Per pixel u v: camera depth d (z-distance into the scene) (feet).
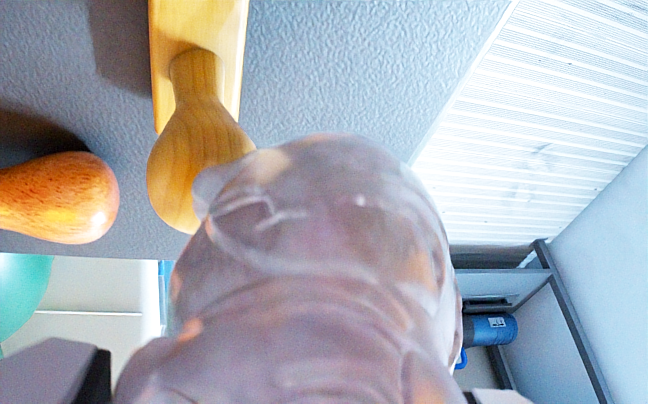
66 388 0.192
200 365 0.182
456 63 0.724
